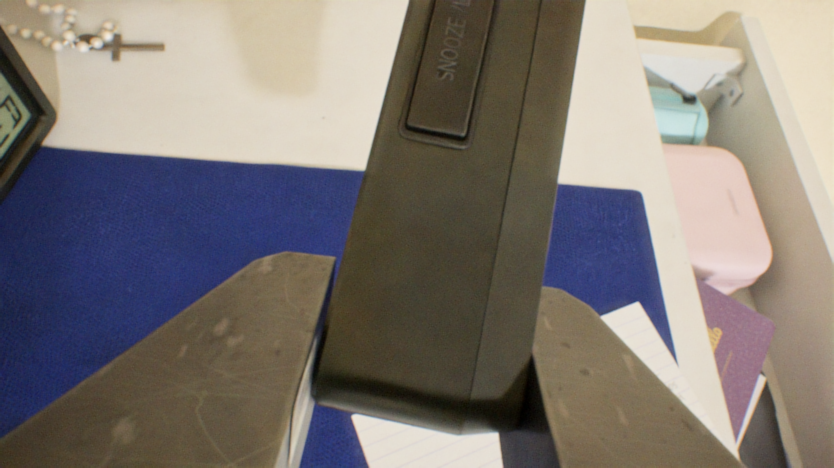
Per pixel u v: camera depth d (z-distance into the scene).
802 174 0.377
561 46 0.114
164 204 0.280
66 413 0.073
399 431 0.242
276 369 0.085
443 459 0.239
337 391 0.095
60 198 0.275
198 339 0.089
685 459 0.083
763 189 0.411
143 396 0.077
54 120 0.289
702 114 0.426
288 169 0.298
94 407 0.074
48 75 0.310
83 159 0.287
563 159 0.327
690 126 0.423
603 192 0.318
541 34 0.113
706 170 0.397
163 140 0.299
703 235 0.370
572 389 0.092
